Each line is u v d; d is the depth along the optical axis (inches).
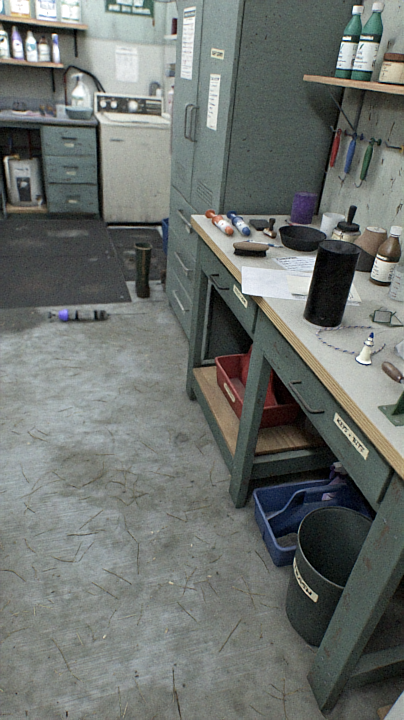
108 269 144.63
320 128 76.83
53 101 177.60
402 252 63.85
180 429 85.93
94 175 175.00
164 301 129.95
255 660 53.73
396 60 53.35
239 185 78.29
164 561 63.28
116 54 175.07
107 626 55.55
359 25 61.01
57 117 165.94
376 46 57.92
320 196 83.67
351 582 41.96
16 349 103.68
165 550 64.70
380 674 48.68
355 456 39.13
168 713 48.71
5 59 157.38
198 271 79.86
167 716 48.48
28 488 71.72
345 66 63.29
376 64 65.62
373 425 35.05
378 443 34.66
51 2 153.34
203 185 86.25
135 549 64.45
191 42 85.86
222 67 72.26
